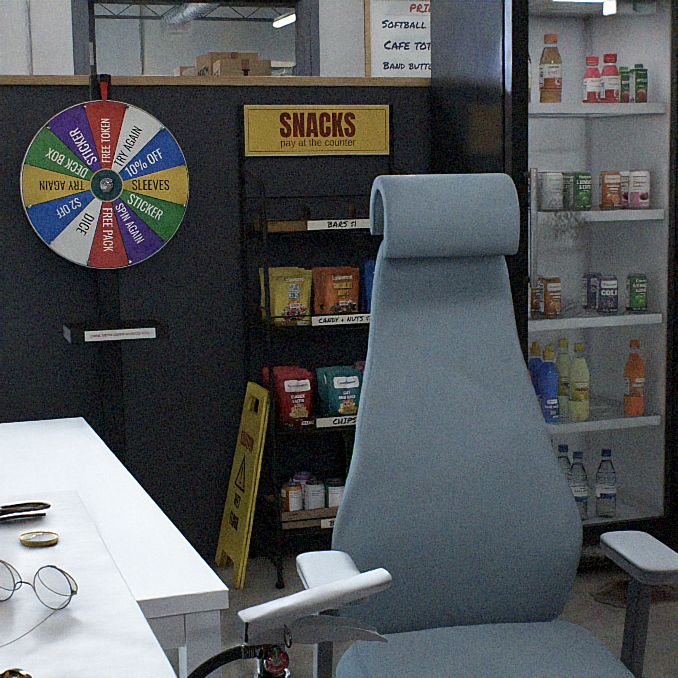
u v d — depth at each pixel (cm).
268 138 405.0
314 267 417.7
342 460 428.7
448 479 209.7
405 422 210.4
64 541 124.0
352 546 208.0
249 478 390.4
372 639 157.0
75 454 252.1
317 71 658.6
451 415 211.7
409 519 208.8
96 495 219.6
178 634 168.8
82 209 371.7
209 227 405.2
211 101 400.8
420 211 206.4
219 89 401.1
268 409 388.1
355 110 413.0
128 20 1259.1
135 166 375.1
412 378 212.0
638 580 191.1
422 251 208.0
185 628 169.1
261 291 405.6
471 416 212.2
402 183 208.5
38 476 234.1
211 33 1286.4
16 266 387.8
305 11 654.2
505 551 212.7
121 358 383.3
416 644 199.8
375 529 208.1
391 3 667.1
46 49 616.1
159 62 1273.4
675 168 384.0
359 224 394.4
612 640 340.8
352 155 417.4
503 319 216.0
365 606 212.2
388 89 418.7
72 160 369.2
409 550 209.7
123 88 391.7
